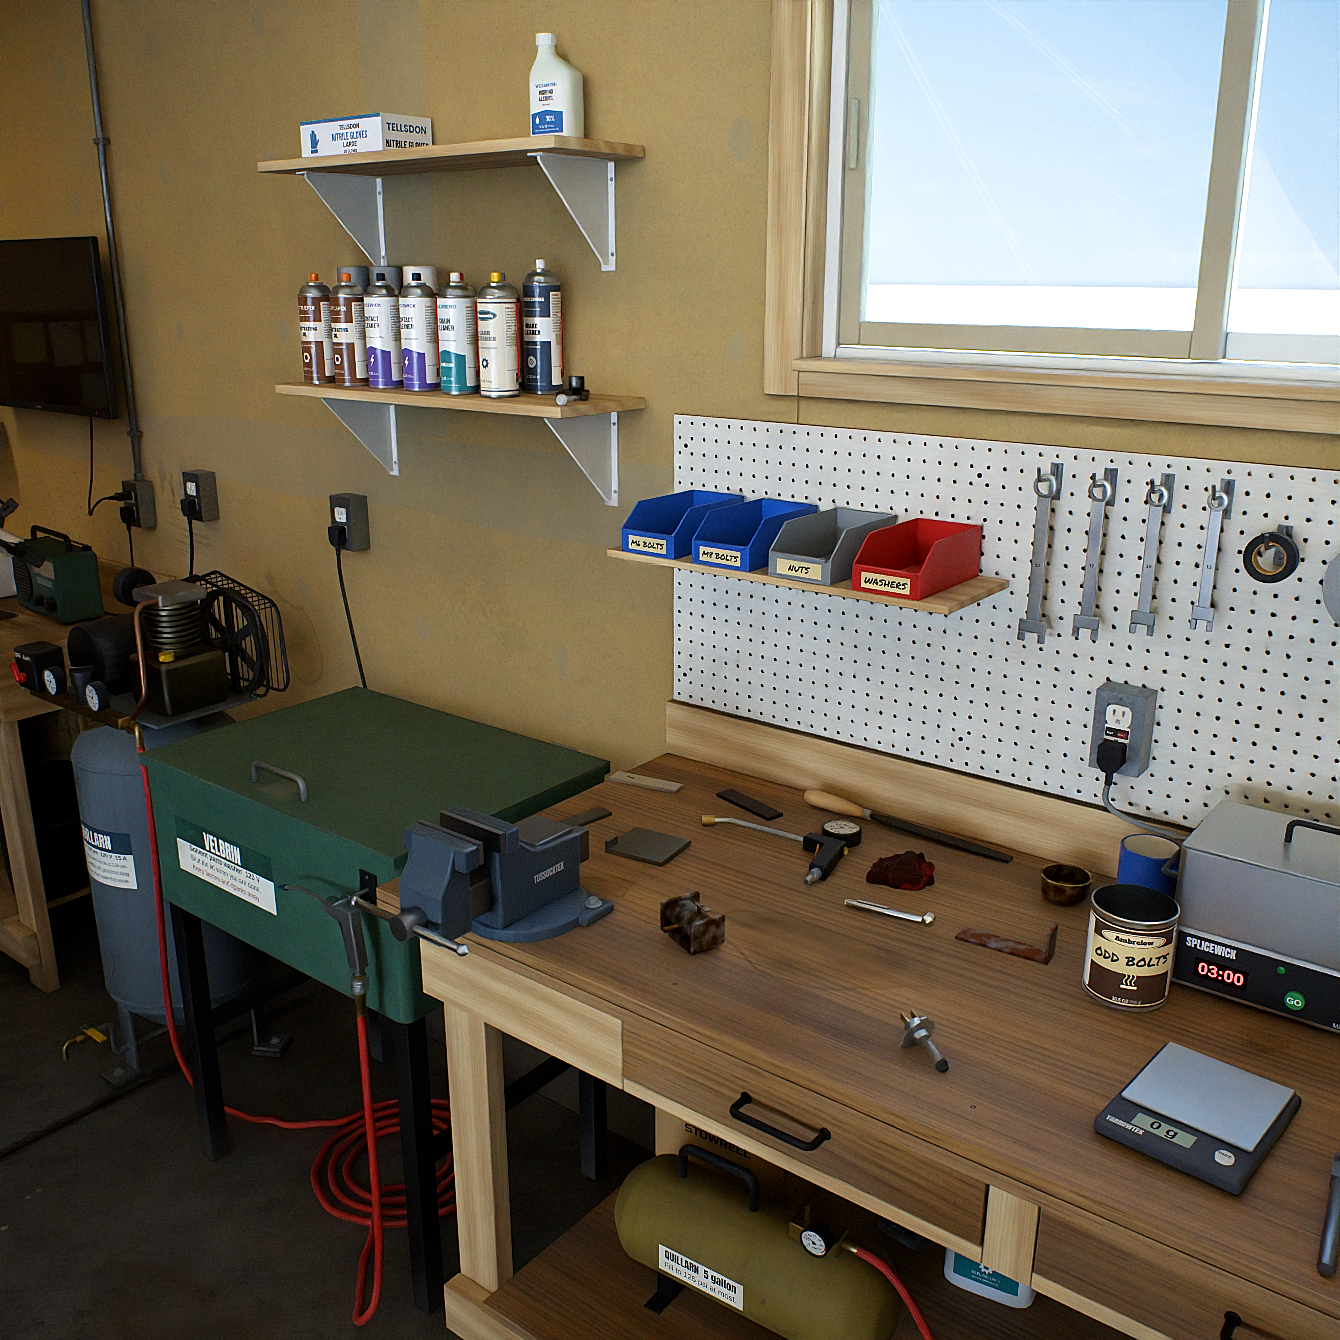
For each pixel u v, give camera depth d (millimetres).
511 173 2266
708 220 2036
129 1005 2810
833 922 1721
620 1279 2022
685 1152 1942
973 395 1816
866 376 1914
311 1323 2207
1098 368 1760
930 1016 1502
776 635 2114
